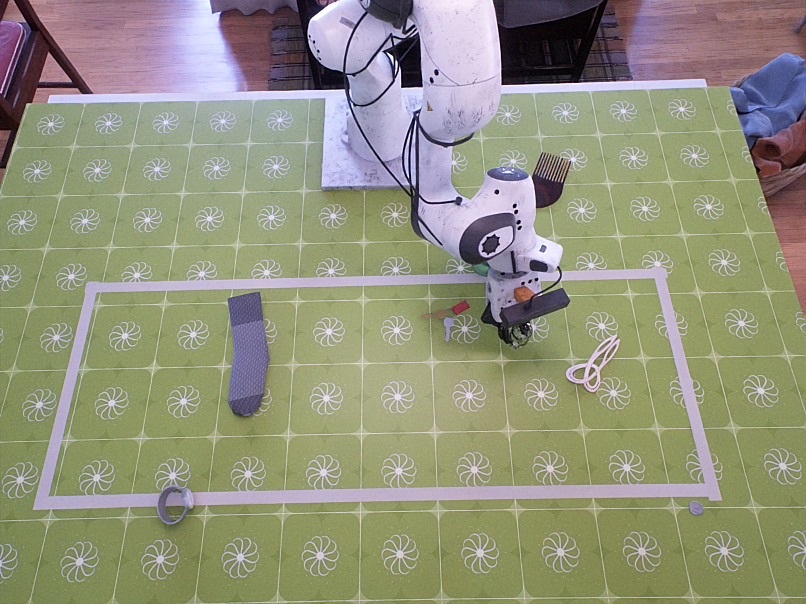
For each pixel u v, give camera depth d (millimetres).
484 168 1385
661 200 1338
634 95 1469
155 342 1216
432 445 1117
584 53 2269
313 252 1299
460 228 916
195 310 1245
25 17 1980
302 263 1288
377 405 1152
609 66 2503
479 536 1049
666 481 1083
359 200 1354
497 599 1007
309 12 2066
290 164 1401
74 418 1153
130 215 1348
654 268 1266
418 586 1018
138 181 1388
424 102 829
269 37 2625
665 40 2569
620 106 1455
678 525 1051
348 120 1327
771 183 2037
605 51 2540
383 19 789
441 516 1064
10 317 1247
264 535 1057
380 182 1353
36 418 1155
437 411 1145
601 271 1265
